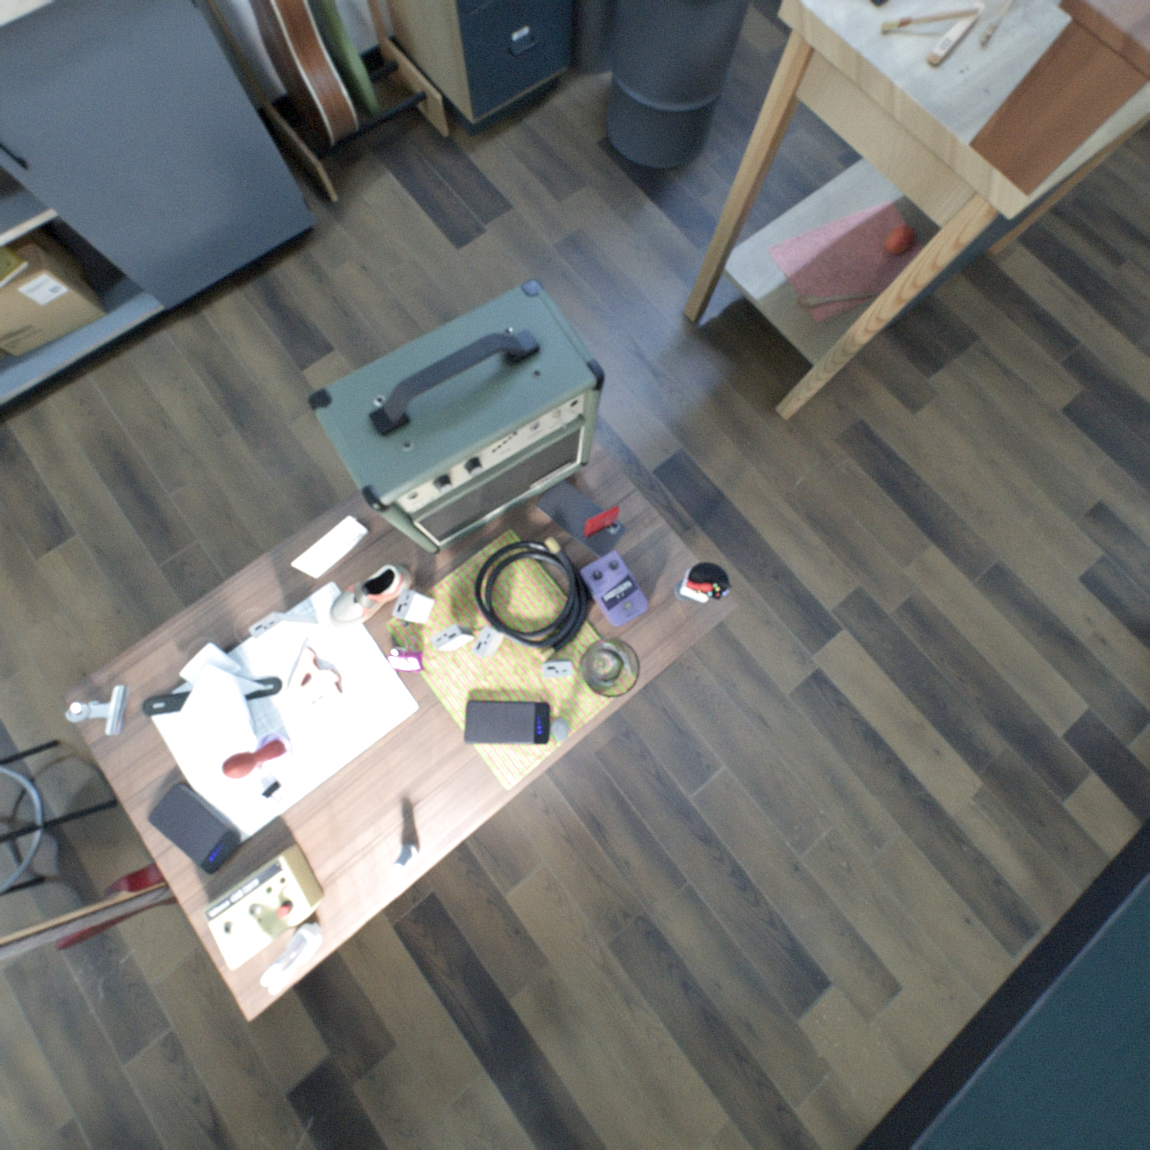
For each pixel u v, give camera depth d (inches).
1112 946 49.76
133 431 63.76
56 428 63.59
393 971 51.94
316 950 26.33
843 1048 51.49
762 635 60.25
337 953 52.16
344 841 27.45
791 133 76.57
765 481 64.44
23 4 38.43
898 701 59.00
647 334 68.56
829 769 57.20
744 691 58.81
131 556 60.38
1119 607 62.07
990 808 56.75
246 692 28.56
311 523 31.18
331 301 68.43
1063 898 54.97
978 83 33.96
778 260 61.09
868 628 60.74
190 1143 48.49
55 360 61.72
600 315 69.01
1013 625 61.26
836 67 35.98
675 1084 50.48
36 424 63.64
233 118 52.83
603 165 74.41
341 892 26.93
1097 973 48.79
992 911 54.52
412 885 53.67
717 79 64.84
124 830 54.10
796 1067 51.04
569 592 29.74
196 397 64.96
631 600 29.06
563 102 76.75
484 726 28.26
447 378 19.46
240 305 67.96
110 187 50.90
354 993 51.45
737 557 62.22
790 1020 51.89
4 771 47.98
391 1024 50.96
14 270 54.97
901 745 57.96
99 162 48.87
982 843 55.95
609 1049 50.97
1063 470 65.80
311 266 69.52
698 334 68.76
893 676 59.60
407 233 71.05
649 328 68.77
